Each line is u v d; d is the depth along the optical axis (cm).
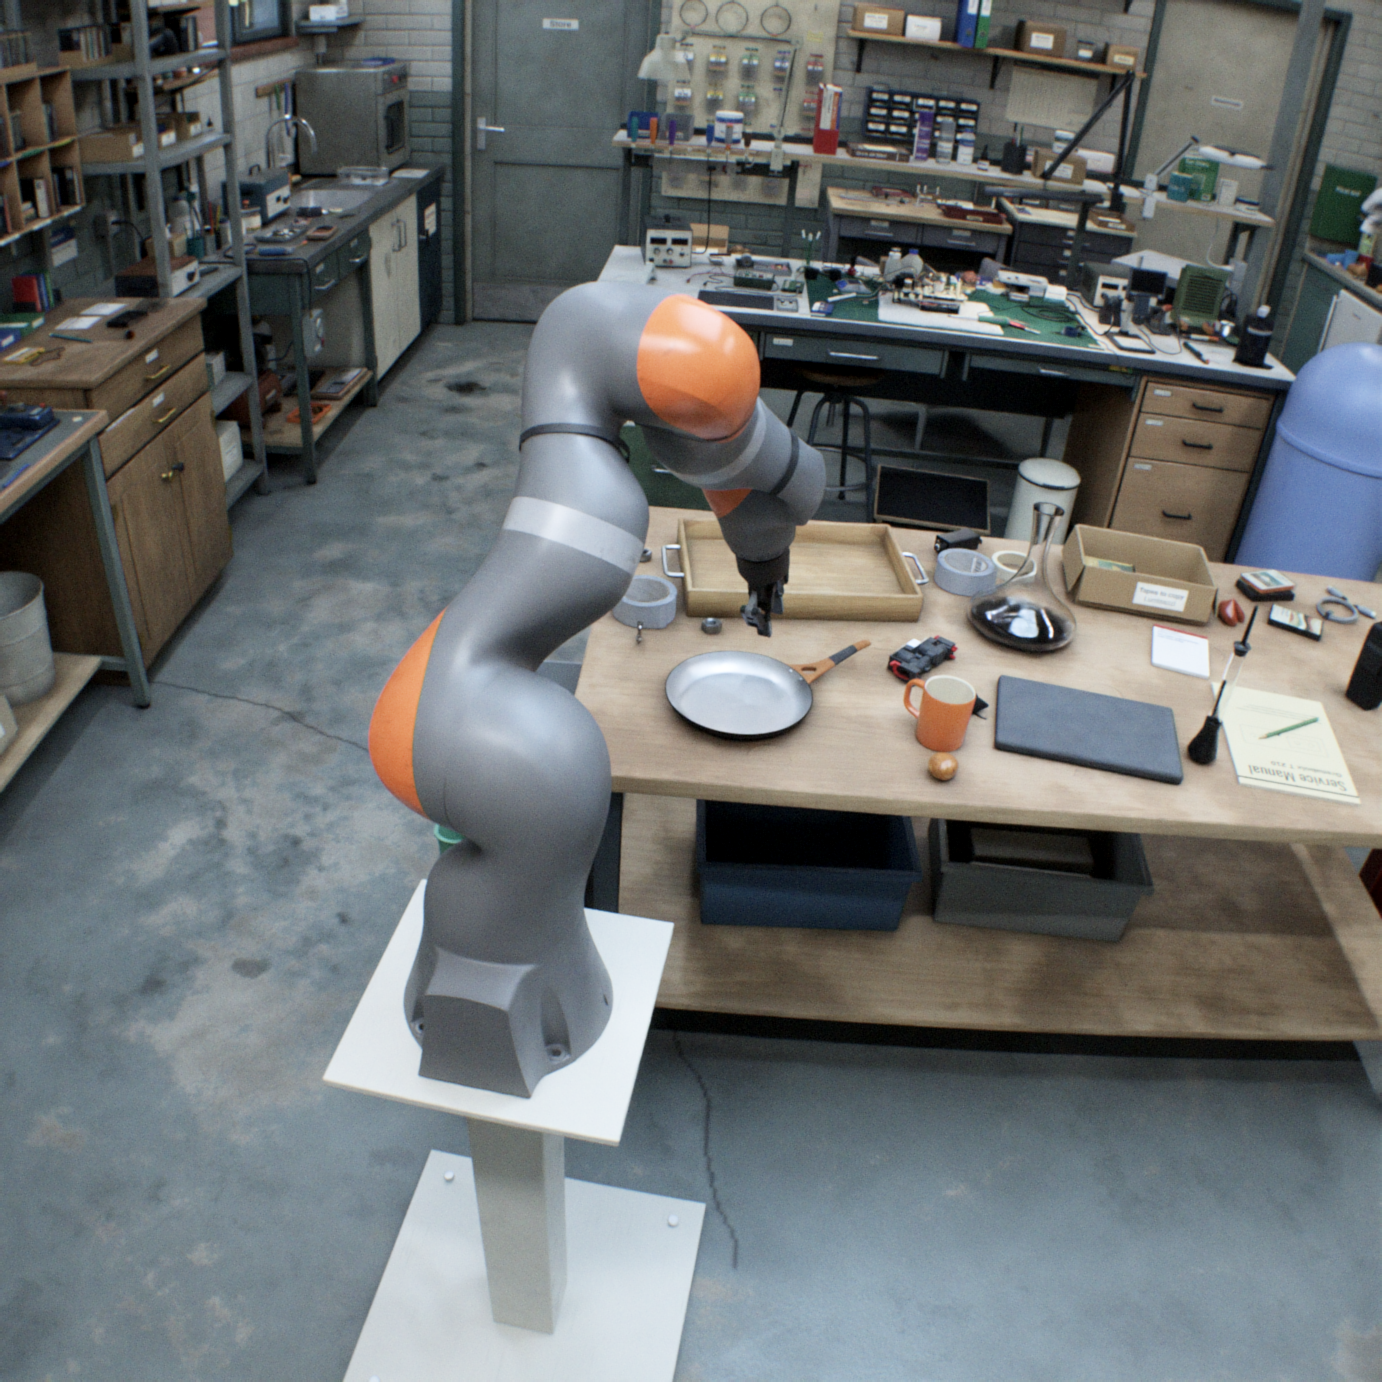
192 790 277.1
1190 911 236.6
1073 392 541.7
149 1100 203.4
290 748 293.7
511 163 551.0
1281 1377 171.3
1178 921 233.9
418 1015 127.2
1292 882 245.8
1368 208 493.0
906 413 524.9
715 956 218.9
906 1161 207.1
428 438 463.7
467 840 122.5
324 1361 166.8
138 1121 199.3
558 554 105.6
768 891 220.0
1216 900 239.8
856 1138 210.8
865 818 247.4
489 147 545.4
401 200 476.6
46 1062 207.1
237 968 232.5
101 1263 175.0
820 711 183.8
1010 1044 231.3
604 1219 192.2
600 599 109.0
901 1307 182.7
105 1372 159.5
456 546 388.8
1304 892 243.2
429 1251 184.0
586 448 107.9
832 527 227.6
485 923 113.9
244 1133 200.3
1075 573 217.8
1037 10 486.6
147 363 285.2
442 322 591.4
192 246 369.9
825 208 549.2
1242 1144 211.8
